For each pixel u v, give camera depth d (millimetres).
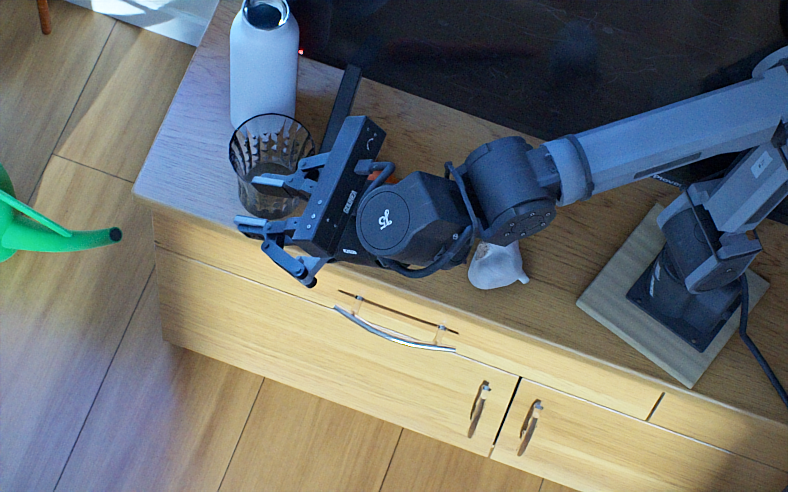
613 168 1605
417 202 1562
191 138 2081
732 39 1765
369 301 2122
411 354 2215
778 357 2030
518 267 2007
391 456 2498
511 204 1577
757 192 1795
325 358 2320
